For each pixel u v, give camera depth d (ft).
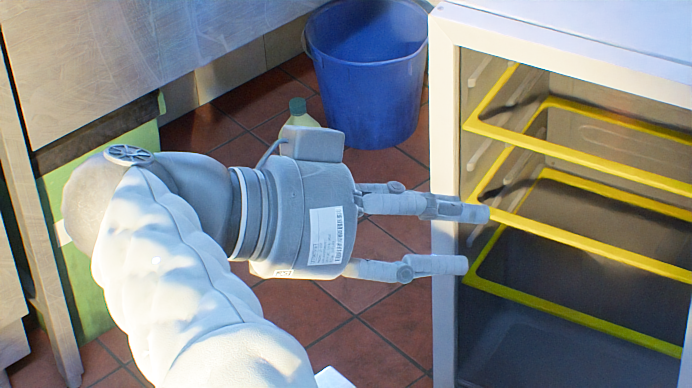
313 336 9.043
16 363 8.974
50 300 8.247
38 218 7.872
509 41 6.581
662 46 6.447
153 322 2.486
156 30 7.707
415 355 8.879
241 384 2.241
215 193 3.018
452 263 3.330
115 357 8.983
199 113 10.860
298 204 3.053
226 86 11.007
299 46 11.341
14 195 7.742
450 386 8.399
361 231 9.767
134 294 2.552
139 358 2.492
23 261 8.673
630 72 6.342
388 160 10.332
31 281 8.580
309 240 3.069
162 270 2.576
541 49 6.515
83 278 8.721
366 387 8.697
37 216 7.860
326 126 10.668
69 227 2.979
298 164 3.120
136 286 2.563
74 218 2.951
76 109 7.601
